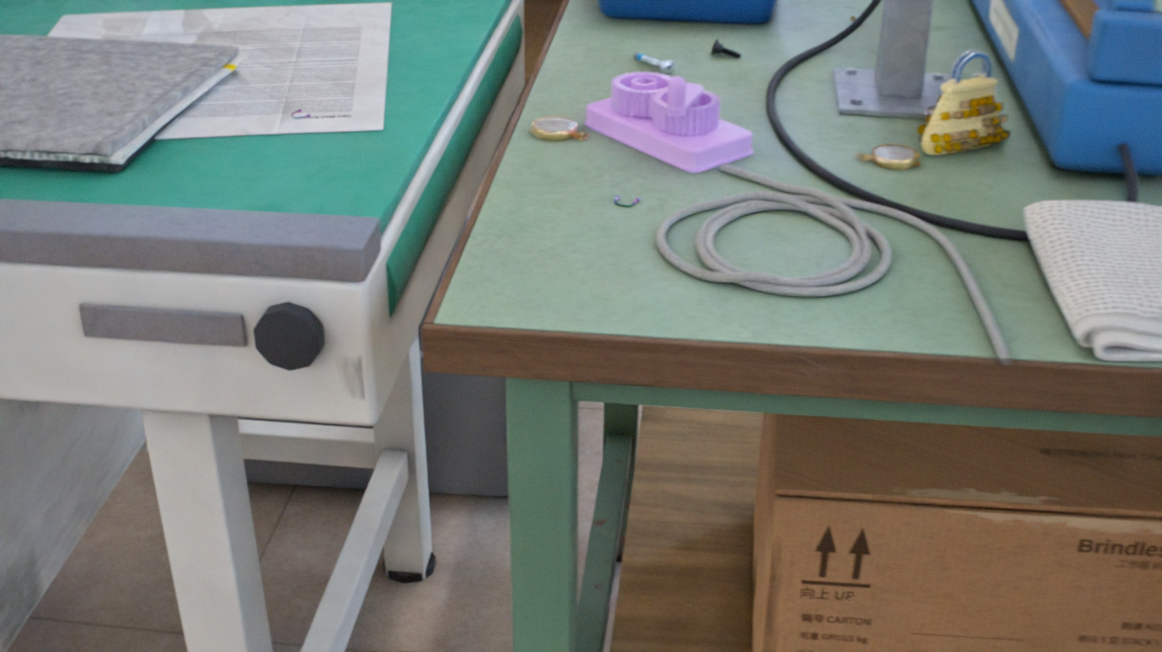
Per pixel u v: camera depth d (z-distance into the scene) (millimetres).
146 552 1750
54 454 1382
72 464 1425
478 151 1197
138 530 1789
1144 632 1135
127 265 843
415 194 959
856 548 1119
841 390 755
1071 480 1118
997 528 1096
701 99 996
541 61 1163
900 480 1116
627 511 1710
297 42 1201
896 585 1135
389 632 1630
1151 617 1126
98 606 1656
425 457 1675
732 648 1300
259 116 1041
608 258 839
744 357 751
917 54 1065
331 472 1862
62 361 885
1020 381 741
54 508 1388
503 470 1839
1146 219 846
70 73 1066
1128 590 1115
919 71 1071
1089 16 1031
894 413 809
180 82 1047
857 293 804
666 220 874
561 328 763
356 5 1301
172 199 909
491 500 1863
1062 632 1143
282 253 828
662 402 821
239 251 830
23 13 1285
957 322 775
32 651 1583
